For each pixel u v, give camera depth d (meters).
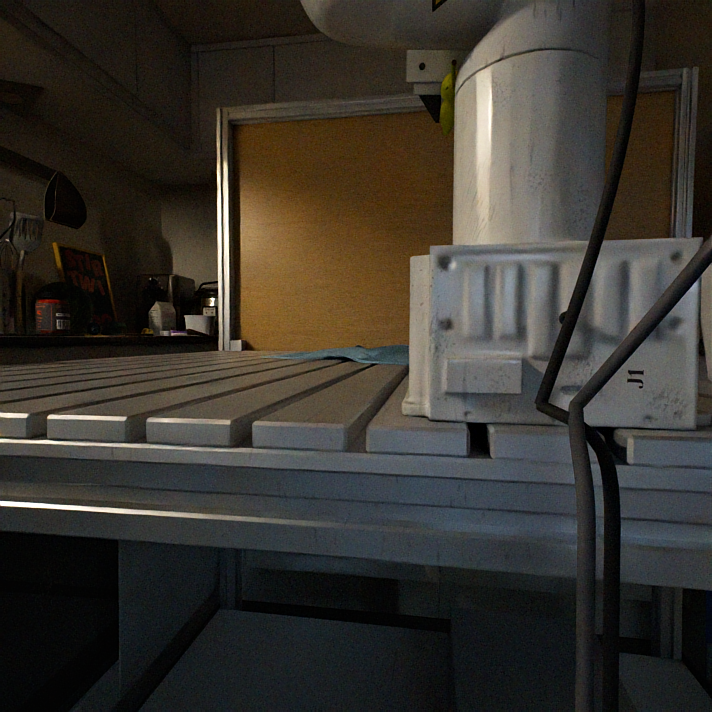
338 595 1.494
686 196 0.944
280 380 0.400
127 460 0.204
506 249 0.186
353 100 1.041
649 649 1.323
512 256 0.186
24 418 0.211
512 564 0.188
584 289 0.157
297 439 0.191
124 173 1.904
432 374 0.193
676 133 0.956
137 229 1.988
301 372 0.465
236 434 0.198
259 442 0.194
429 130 1.046
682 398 0.178
